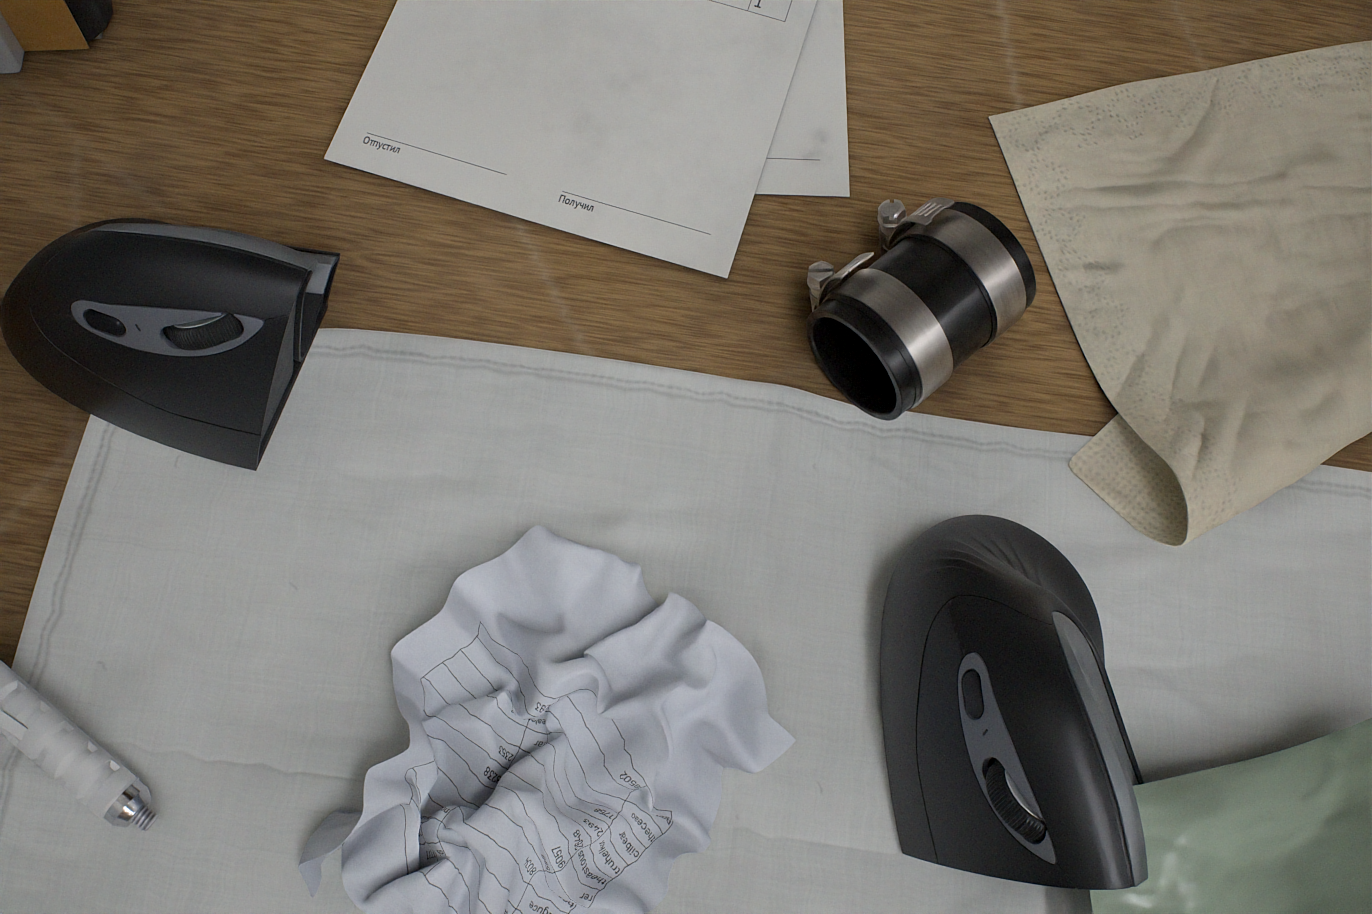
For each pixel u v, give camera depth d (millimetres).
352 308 448
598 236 461
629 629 401
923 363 411
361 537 419
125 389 393
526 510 425
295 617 409
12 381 431
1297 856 374
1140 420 440
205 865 382
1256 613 428
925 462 439
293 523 419
